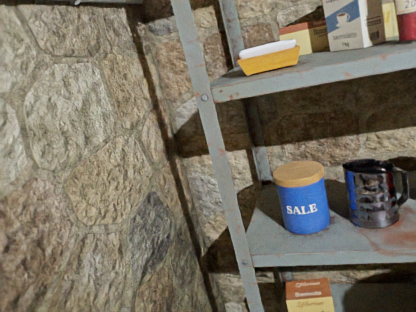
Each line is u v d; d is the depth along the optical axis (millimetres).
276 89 672
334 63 630
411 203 858
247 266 824
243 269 830
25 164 621
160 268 998
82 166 752
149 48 1104
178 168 1182
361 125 1027
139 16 1070
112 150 857
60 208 680
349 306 1104
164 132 1119
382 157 1041
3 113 589
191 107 1146
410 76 946
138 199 936
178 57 1103
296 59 717
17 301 570
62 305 654
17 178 603
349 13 744
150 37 1107
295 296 951
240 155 1158
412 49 589
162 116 1121
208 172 1214
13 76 618
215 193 1232
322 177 823
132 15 1031
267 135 1111
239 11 1008
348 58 649
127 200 886
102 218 787
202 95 711
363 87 988
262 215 975
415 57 591
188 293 1135
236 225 794
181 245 1128
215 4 1020
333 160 1081
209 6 1026
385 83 969
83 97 785
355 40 754
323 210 832
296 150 1100
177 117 1173
